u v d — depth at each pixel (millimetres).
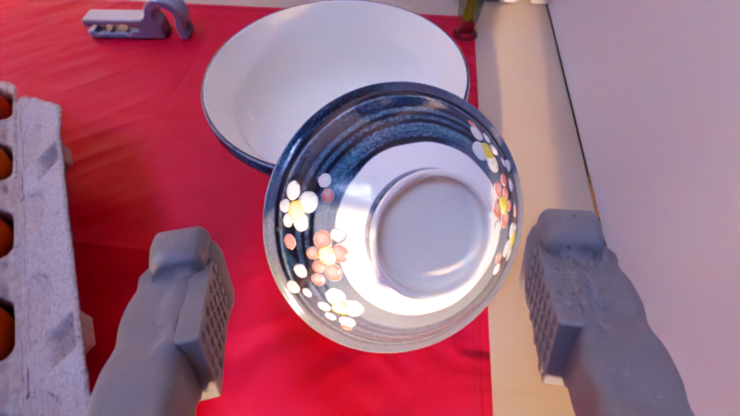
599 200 215
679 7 164
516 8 332
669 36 169
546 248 107
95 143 255
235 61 207
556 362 92
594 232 102
